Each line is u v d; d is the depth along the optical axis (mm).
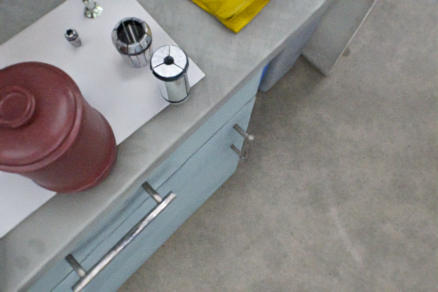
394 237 1246
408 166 1311
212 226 1250
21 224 366
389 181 1296
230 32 425
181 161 560
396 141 1335
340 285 1204
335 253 1230
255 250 1231
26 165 265
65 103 271
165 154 396
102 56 411
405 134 1342
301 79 1396
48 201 372
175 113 398
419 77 1402
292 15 432
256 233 1245
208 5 425
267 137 1335
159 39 417
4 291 350
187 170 639
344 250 1233
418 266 1222
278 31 426
